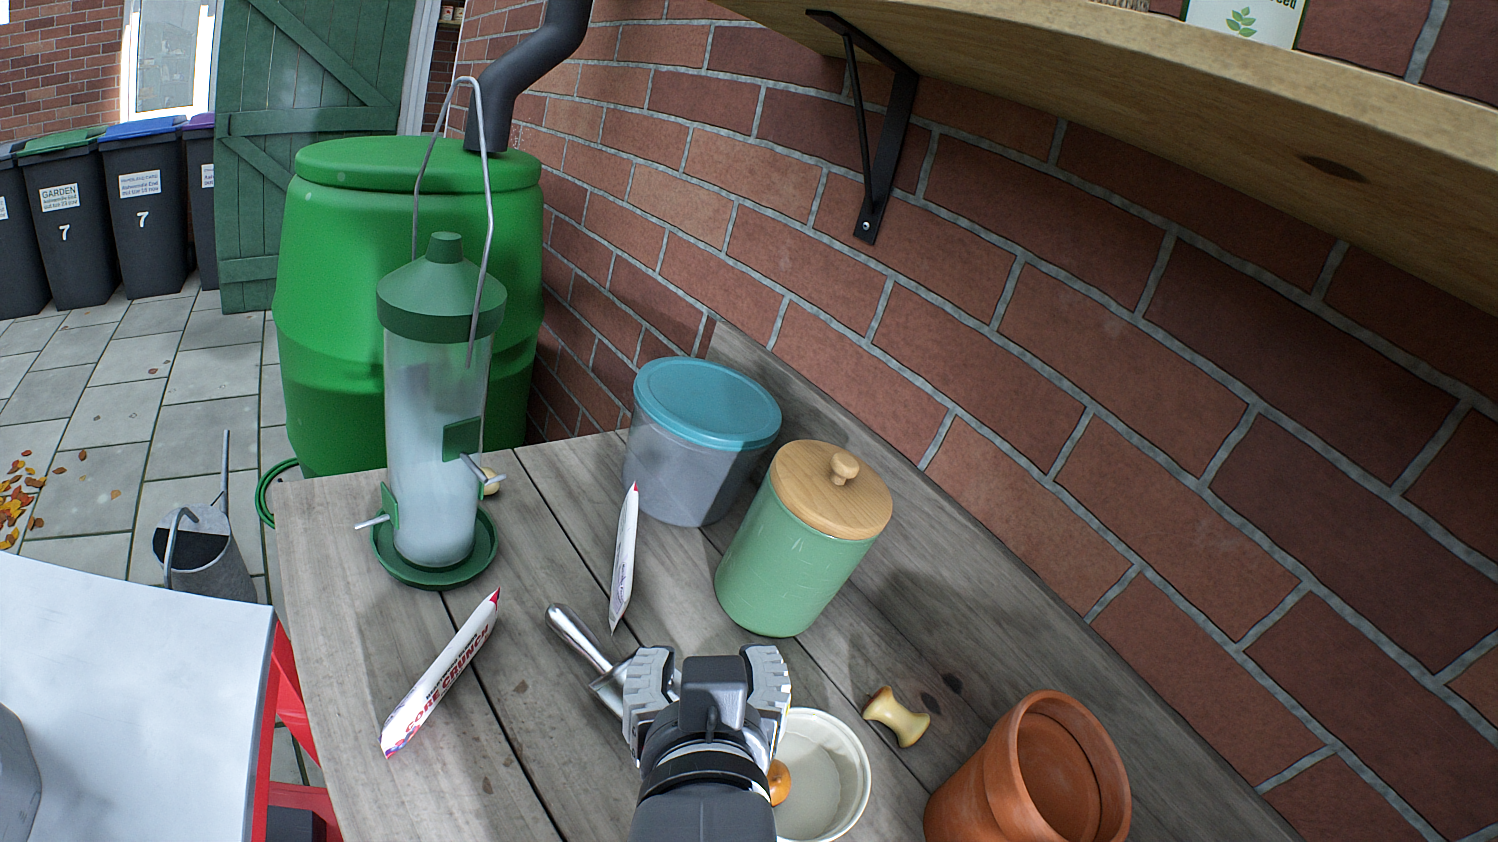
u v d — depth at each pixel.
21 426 1.295
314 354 0.713
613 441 0.616
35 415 1.371
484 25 1.226
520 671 0.347
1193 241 0.172
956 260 0.360
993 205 0.317
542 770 0.279
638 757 0.176
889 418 0.443
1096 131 0.220
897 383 0.432
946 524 0.369
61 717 0.189
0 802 0.109
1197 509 0.178
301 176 0.657
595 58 0.795
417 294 0.289
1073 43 0.134
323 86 2.004
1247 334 0.144
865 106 0.407
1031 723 0.220
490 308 0.303
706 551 0.485
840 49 0.377
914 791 0.259
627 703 0.197
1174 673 0.172
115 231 2.053
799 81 0.468
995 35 0.179
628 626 0.402
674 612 0.417
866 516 0.339
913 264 0.400
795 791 0.265
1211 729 0.133
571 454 0.583
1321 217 0.083
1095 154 0.226
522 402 0.955
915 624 0.392
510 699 0.325
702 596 0.436
